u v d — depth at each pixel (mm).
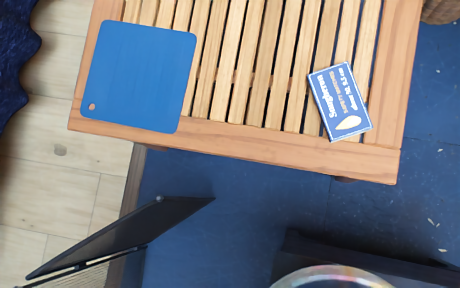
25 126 1282
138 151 1205
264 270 1114
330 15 721
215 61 744
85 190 1228
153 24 776
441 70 1106
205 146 727
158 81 749
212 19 754
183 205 915
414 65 1118
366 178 680
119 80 761
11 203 1259
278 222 1123
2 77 1061
